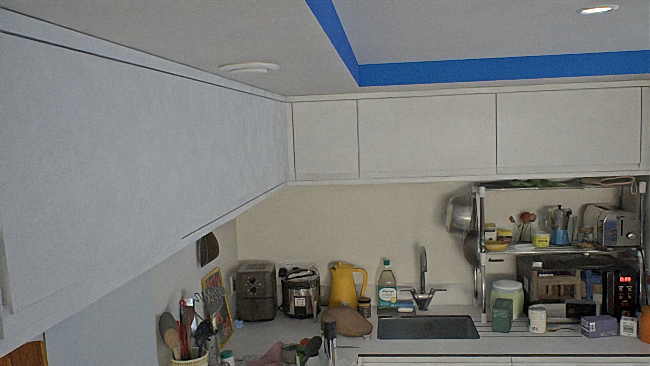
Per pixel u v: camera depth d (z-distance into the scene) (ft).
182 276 7.474
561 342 8.064
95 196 2.880
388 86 7.531
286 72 5.212
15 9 2.308
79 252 2.701
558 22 4.791
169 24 2.746
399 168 8.627
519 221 9.720
